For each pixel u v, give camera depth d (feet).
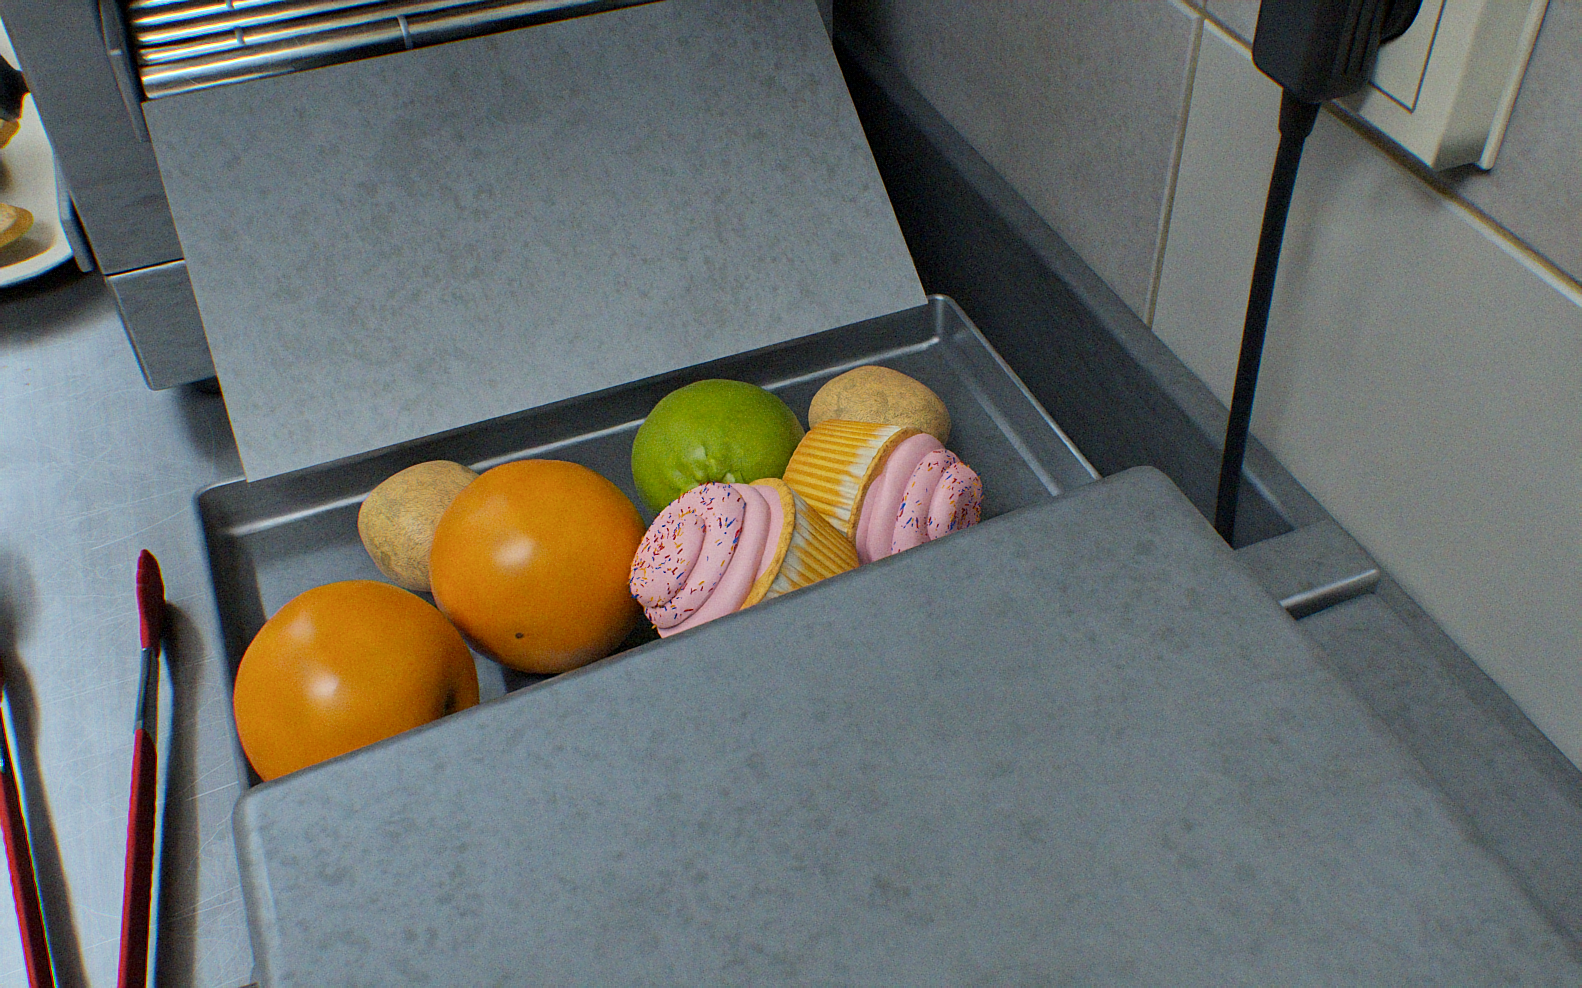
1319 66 1.371
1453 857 1.009
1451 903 0.986
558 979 1.001
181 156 1.827
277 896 1.064
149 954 1.675
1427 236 1.514
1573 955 0.956
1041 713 1.120
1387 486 1.682
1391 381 1.626
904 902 1.020
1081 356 2.137
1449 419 1.558
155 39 1.937
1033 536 1.247
